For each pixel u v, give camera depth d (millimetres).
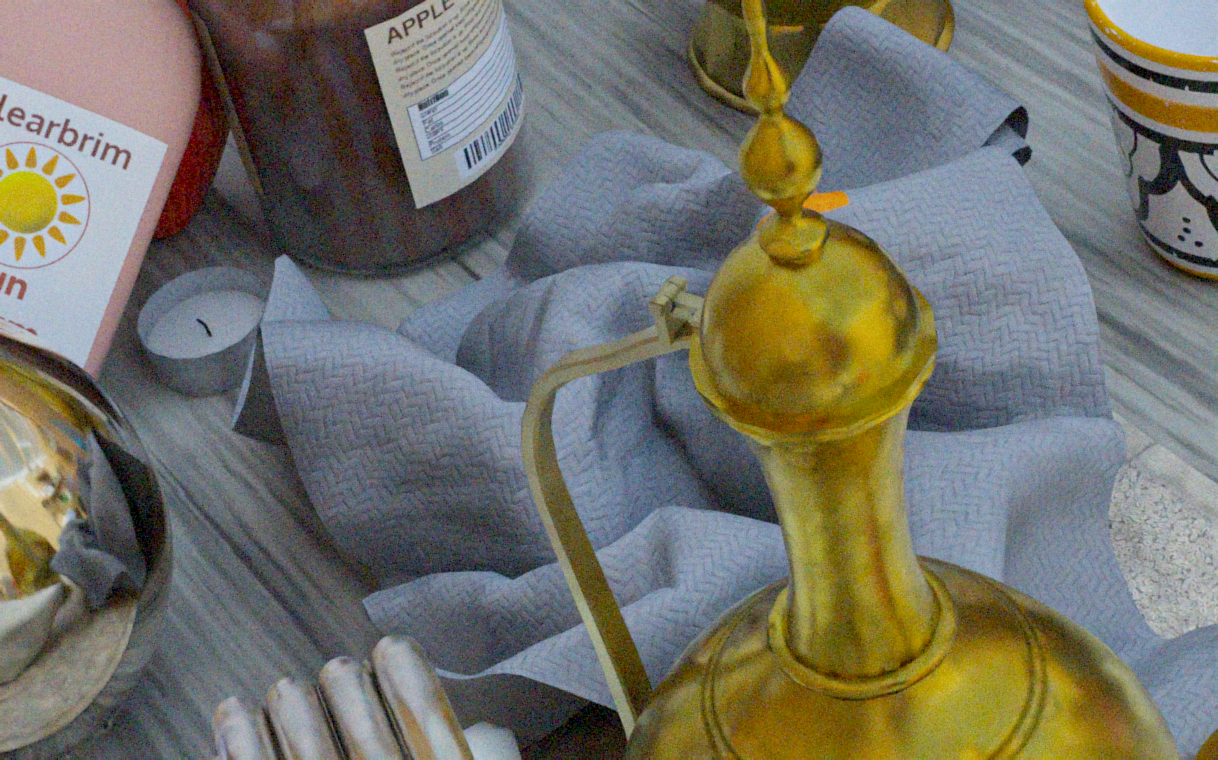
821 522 481
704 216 731
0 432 649
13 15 774
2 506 646
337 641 735
